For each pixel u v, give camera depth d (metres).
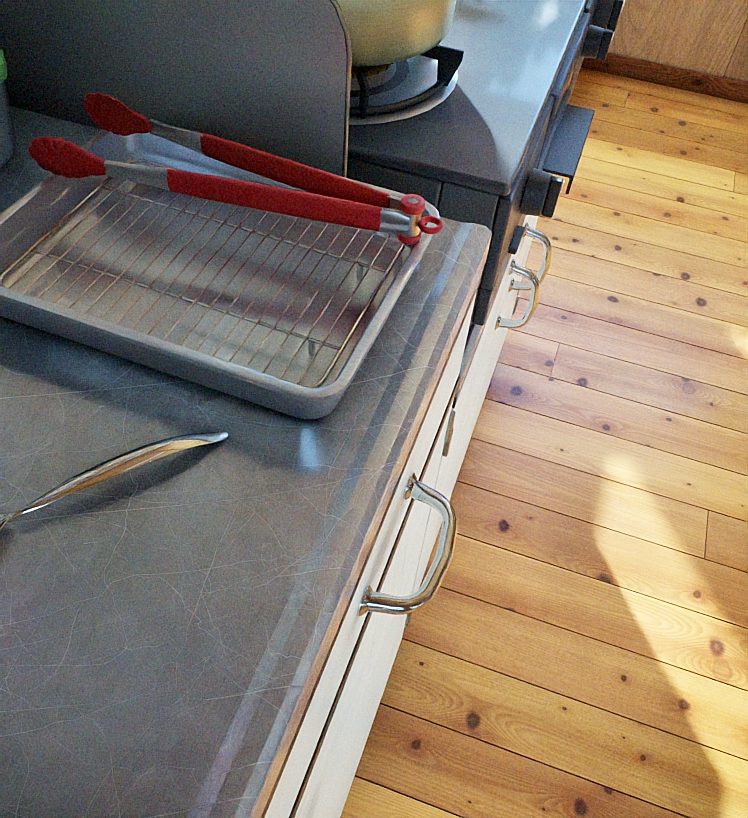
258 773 0.342
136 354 0.475
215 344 0.502
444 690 1.184
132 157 0.601
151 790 0.336
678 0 2.279
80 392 0.474
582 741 1.148
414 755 1.122
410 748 1.128
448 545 0.533
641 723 1.173
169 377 0.486
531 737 1.148
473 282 0.576
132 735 0.349
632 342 1.697
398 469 0.471
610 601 1.296
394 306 0.540
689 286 1.830
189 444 0.442
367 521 0.428
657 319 1.749
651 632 1.265
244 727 0.353
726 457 1.507
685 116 2.338
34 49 0.651
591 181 2.085
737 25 2.275
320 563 0.407
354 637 0.532
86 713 0.354
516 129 0.689
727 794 1.113
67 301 0.519
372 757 1.117
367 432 0.467
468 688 1.188
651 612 1.288
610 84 2.437
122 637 0.378
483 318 0.741
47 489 0.429
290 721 0.360
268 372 0.489
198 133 0.552
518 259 1.152
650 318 1.750
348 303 0.510
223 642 0.379
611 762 1.132
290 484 0.440
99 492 0.429
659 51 2.394
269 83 0.601
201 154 0.563
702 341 1.712
